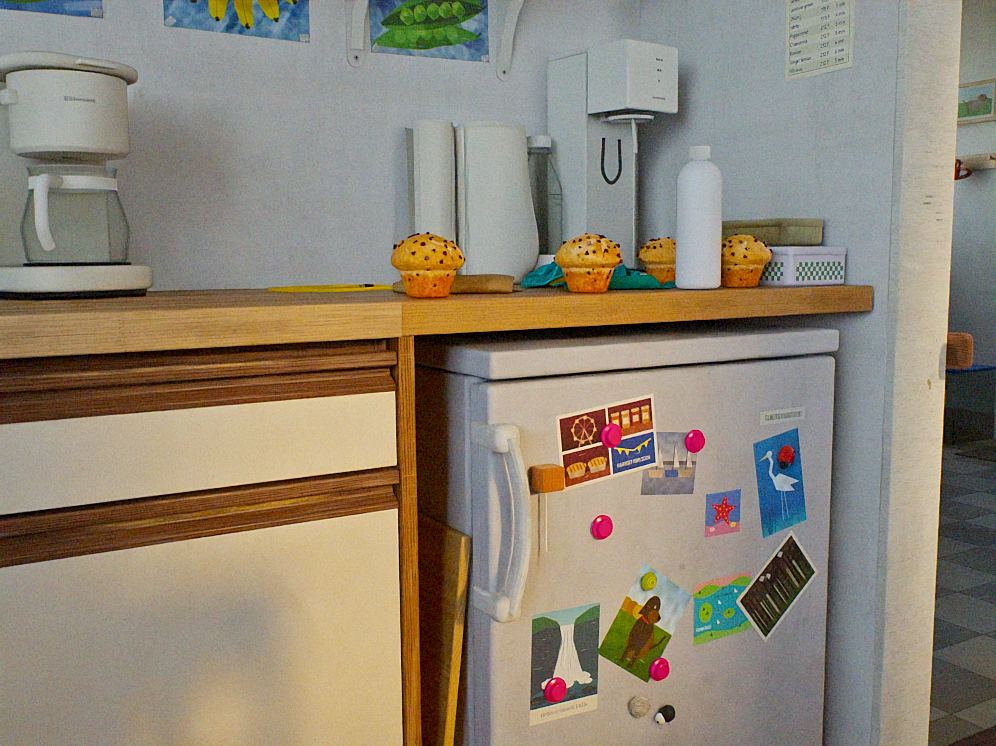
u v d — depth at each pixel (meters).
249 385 1.053
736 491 1.384
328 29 1.645
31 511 0.975
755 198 1.729
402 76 1.721
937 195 1.515
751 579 1.417
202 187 1.567
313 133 1.650
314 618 1.105
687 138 1.869
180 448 1.011
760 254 1.428
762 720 1.458
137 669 1.011
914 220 1.493
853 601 1.602
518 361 1.175
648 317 1.294
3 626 0.942
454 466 1.259
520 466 1.144
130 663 1.006
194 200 1.563
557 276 1.520
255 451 1.051
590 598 1.271
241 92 1.583
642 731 1.339
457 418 1.243
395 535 1.146
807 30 1.602
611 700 1.306
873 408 1.543
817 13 1.583
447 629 1.246
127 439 0.983
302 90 1.633
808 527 1.467
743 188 1.752
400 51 1.712
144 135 1.515
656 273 1.656
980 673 2.254
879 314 1.521
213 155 1.571
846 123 1.550
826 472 1.475
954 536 3.338
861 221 1.538
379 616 1.146
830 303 1.467
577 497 1.244
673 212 1.918
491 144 1.673
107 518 0.976
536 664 1.237
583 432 1.239
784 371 1.409
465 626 1.263
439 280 1.184
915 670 1.605
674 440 1.317
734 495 1.383
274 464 1.063
